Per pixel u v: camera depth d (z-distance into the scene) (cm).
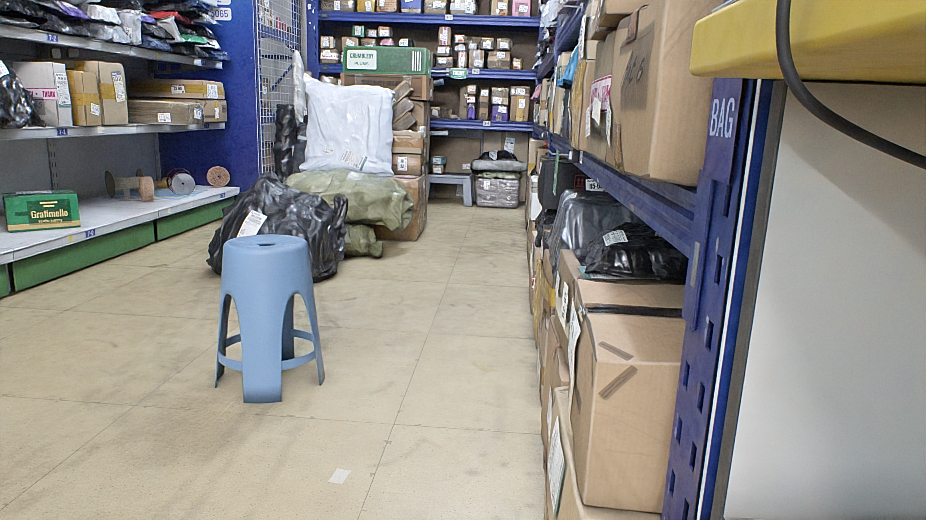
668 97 51.0
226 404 146.0
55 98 238.5
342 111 321.5
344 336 192.3
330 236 254.5
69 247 245.1
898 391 40.2
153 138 386.7
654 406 59.7
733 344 44.0
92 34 256.4
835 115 23.9
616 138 64.1
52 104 238.9
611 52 79.0
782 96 36.8
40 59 265.1
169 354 173.5
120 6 292.6
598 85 85.0
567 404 86.6
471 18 434.9
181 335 187.9
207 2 355.6
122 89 279.0
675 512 52.7
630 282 100.7
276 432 134.4
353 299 229.6
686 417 51.1
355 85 330.3
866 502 42.1
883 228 38.0
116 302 216.0
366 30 454.7
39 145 292.7
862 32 19.1
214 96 359.7
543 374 147.9
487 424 141.4
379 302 227.2
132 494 111.3
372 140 320.4
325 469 121.4
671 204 61.0
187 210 334.8
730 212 43.6
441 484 118.0
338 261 261.1
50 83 237.3
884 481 41.6
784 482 42.2
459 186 501.6
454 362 175.6
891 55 23.1
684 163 52.1
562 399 88.3
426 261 291.5
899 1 17.2
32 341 178.8
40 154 293.6
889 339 39.5
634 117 56.8
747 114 41.3
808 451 41.6
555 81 190.6
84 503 108.2
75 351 173.0
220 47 365.4
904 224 37.8
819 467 41.8
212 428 135.0
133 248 287.7
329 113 321.5
